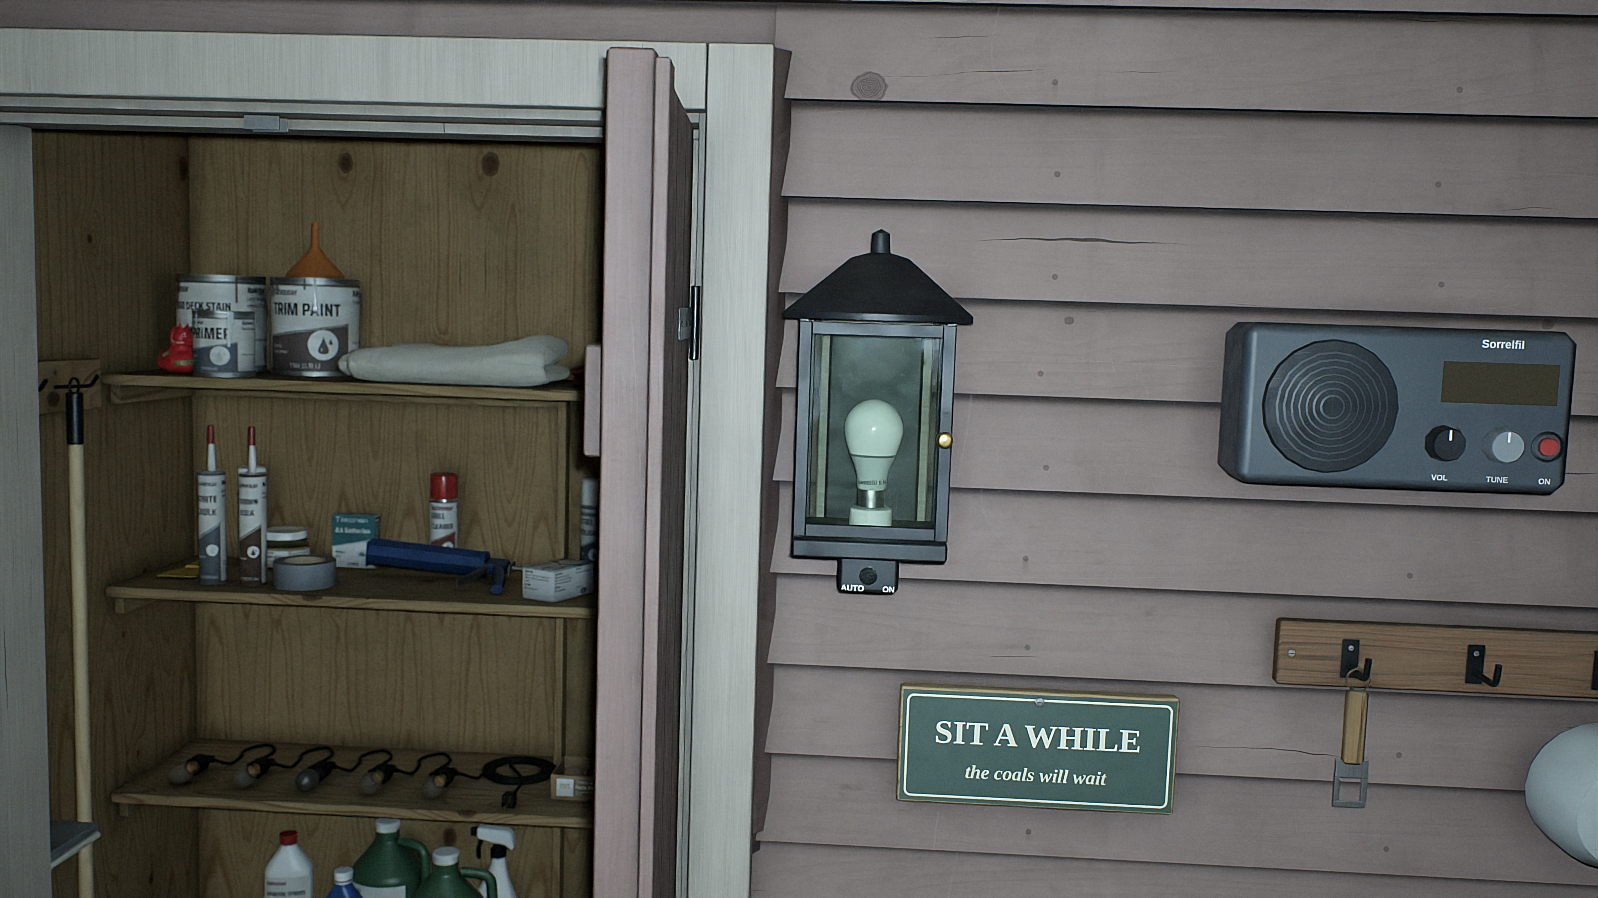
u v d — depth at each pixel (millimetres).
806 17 1437
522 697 2869
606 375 1037
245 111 1470
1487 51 1397
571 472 2814
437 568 2711
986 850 1506
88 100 1479
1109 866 1512
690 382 1516
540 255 2771
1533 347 1309
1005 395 1467
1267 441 1333
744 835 1493
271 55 1436
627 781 1071
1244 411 1338
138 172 2606
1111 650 1479
